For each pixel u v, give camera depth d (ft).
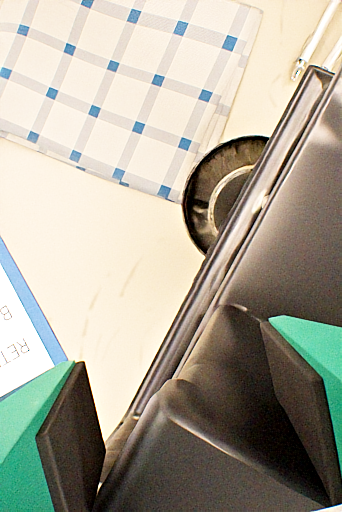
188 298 0.896
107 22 1.598
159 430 0.232
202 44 1.516
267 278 0.525
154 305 1.579
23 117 1.645
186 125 1.528
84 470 0.260
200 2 1.526
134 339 1.596
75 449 0.252
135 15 1.580
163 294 1.571
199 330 0.552
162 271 1.572
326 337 0.245
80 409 0.281
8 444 0.195
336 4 1.409
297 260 0.517
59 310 1.665
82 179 1.645
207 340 0.374
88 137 1.610
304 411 0.234
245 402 0.276
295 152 0.522
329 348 0.226
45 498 0.212
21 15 1.606
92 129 1.607
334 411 0.204
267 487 0.220
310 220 0.513
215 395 0.274
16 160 1.708
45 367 1.661
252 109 1.502
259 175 0.842
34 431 0.219
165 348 0.894
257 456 0.226
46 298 1.677
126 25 1.586
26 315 1.680
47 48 1.624
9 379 1.696
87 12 1.601
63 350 1.656
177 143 1.536
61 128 1.635
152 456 0.233
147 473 0.234
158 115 1.552
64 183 1.661
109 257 1.619
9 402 0.255
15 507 0.179
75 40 1.617
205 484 0.227
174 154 1.538
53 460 0.217
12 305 1.694
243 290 0.532
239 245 0.842
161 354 0.899
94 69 1.613
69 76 1.633
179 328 0.881
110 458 0.733
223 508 0.225
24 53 1.615
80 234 1.646
